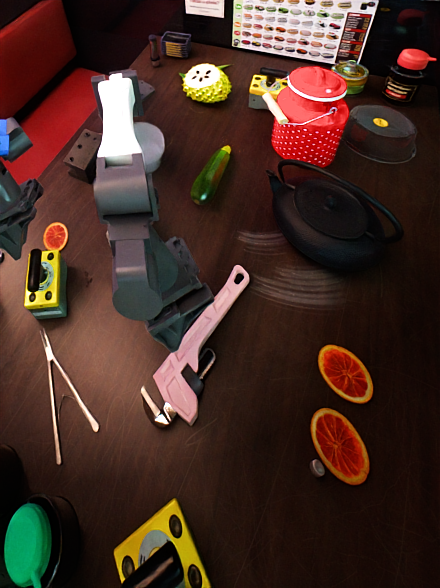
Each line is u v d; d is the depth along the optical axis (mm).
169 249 474
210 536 374
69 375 517
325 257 516
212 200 689
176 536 342
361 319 489
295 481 390
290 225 558
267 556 356
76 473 435
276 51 993
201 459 420
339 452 397
